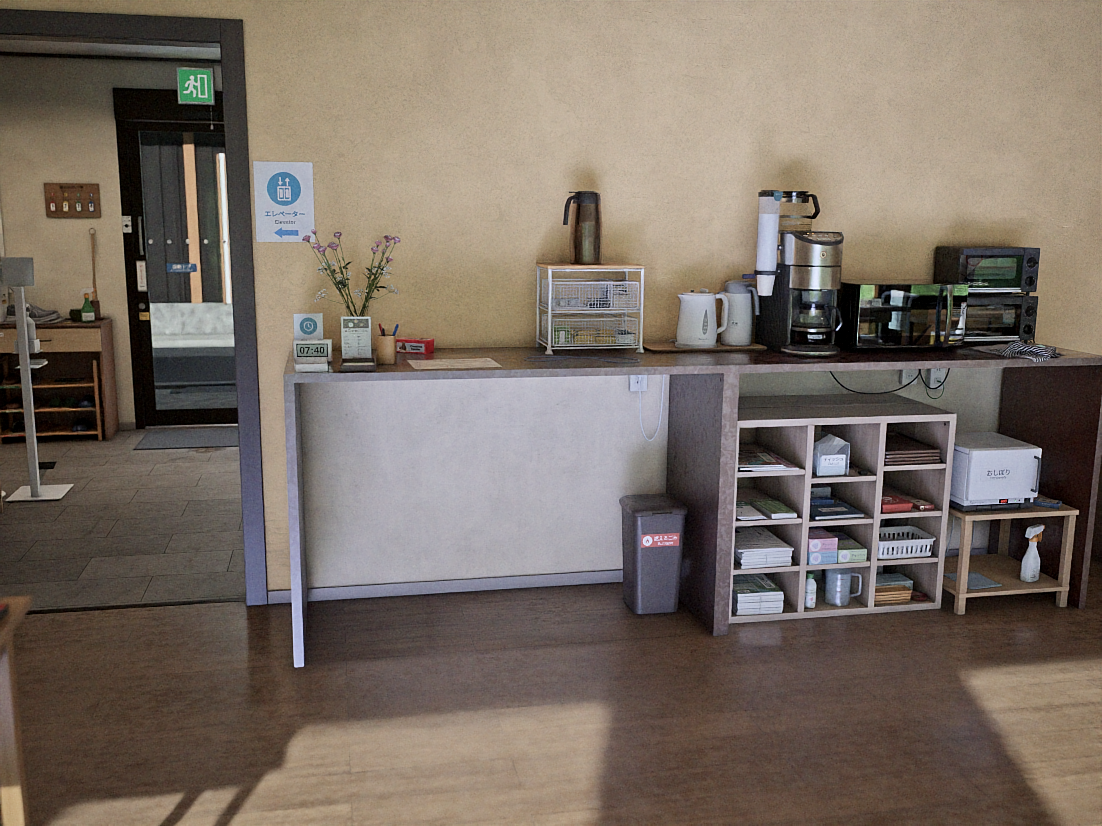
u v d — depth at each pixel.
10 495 5.650
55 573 4.449
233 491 5.772
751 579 4.132
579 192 3.908
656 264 4.195
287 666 3.561
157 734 3.092
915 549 4.104
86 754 2.975
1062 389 4.210
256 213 3.853
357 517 4.141
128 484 5.899
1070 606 4.181
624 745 3.053
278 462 4.039
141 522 5.185
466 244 4.029
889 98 4.262
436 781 2.850
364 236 3.947
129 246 7.153
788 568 3.980
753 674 3.533
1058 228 4.524
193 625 3.905
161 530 5.058
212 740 3.060
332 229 3.919
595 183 4.085
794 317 4.034
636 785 2.840
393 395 4.080
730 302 4.144
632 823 2.663
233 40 3.719
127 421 7.357
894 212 4.358
